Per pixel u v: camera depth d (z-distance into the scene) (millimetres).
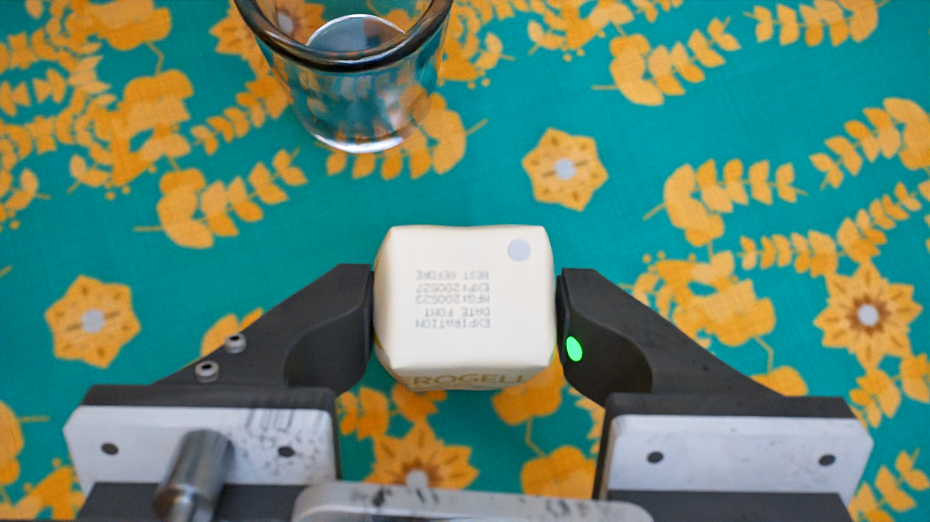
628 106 299
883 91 308
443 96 295
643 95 301
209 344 271
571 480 270
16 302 269
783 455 128
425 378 180
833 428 128
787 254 292
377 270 184
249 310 274
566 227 288
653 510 128
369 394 271
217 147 285
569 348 184
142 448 127
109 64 288
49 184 278
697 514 128
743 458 129
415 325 175
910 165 303
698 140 299
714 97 303
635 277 286
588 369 180
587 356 179
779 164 299
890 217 298
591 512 113
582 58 302
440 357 174
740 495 131
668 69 304
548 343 176
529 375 181
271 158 286
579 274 194
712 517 127
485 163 291
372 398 271
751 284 289
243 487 130
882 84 309
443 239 180
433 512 110
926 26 315
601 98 299
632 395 134
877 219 297
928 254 296
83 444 126
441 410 272
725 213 294
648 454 128
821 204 297
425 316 175
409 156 289
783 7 312
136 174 281
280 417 126
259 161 285
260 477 130
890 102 307
